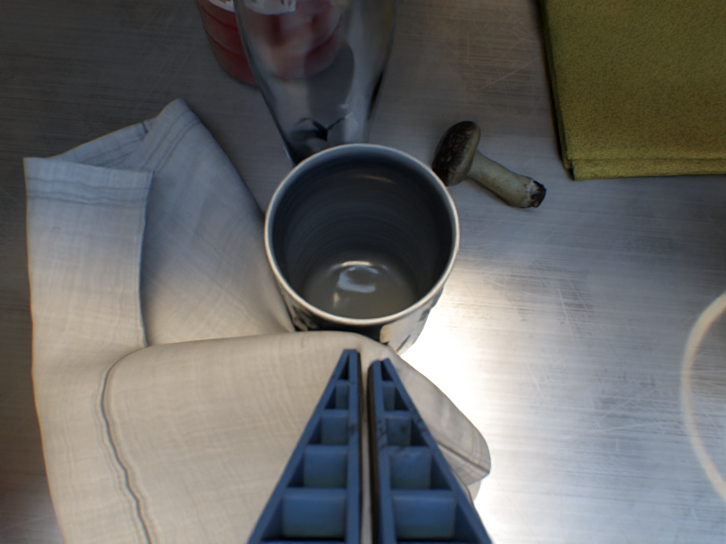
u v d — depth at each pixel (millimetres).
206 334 288
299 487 134
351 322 192
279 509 120
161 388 226
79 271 282
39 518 262
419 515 123
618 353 293
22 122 327
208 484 240
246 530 245
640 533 266
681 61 339
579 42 342
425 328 295
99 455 244
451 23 357
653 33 345
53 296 279
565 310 300
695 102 330
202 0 290
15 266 300
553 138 332
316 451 135
